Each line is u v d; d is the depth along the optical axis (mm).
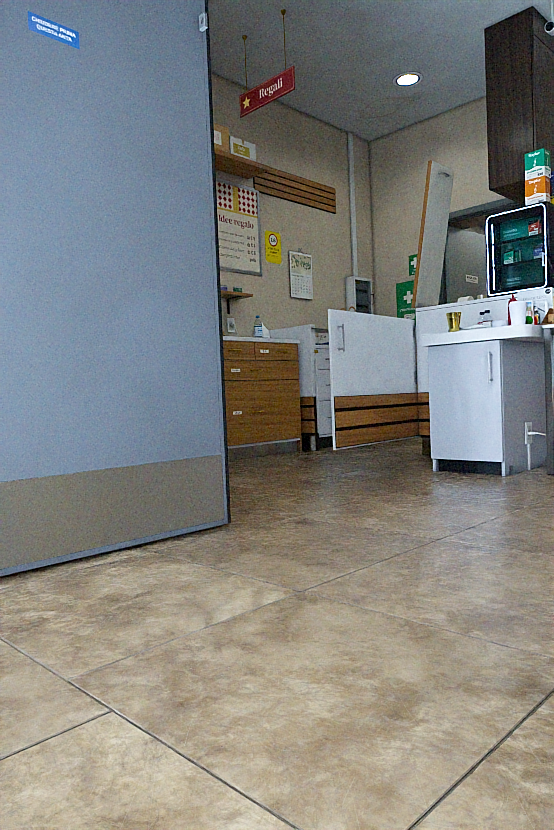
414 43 4682
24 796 725
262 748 804
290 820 666
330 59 4858
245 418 4534
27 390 1682
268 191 5410
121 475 1886
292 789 718
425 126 6017
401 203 6255
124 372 1896
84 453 1801
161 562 1745
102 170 1846
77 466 1785
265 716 883
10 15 1654
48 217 1726
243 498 2782
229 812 683
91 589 1520
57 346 1744
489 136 4540
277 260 5509
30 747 833
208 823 666
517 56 4365
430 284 4327
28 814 693
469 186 5730
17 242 1665
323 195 5938
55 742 838
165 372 2004
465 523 2087
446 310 4069
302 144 5753
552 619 1204
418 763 758
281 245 5548
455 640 1123
